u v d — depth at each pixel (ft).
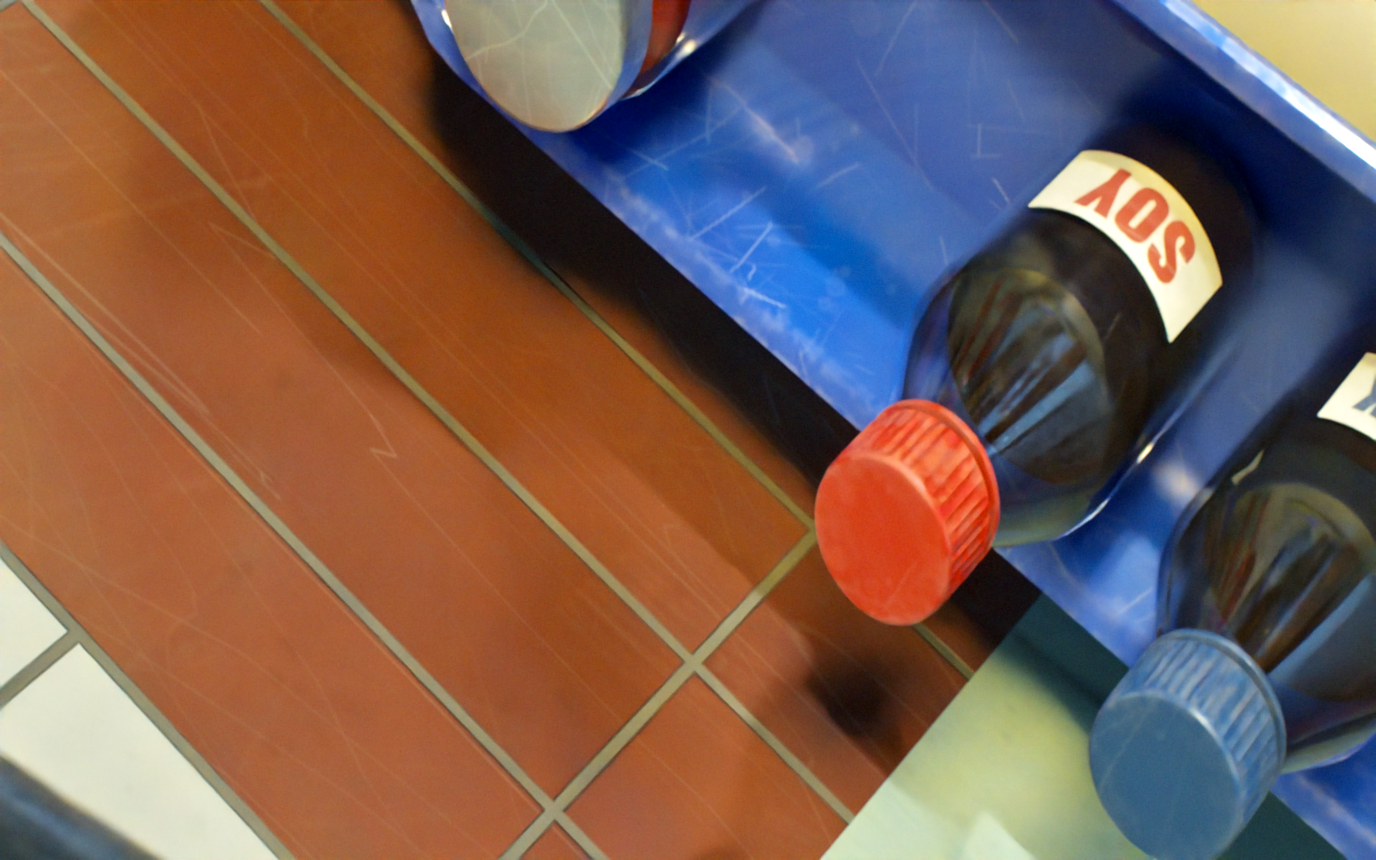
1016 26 2.136
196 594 2.213
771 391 2.531
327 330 2.420
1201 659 1.775
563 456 2.412
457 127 2.618
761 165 2.288
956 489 1.828
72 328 2.339
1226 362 2.126
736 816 2.237
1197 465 2.162
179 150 2.497
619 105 2.310
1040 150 2.161
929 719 2.355
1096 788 1.810
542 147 2.311
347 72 2.619
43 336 2.325
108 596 2.188
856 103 2.252
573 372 2.474
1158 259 1.959
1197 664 1.772
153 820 2.080
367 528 2.303
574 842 2.177
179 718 2.140
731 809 2.240
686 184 2.278
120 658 2.157
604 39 2.066
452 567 2.304
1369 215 2.012
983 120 2.184
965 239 2.228
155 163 2.479
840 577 1.881
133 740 2.116
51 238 2.391
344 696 2.196
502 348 2.467
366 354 2.416
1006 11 2.137
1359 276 2.034
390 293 2.467
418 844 2.134
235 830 2.095
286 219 2.484
